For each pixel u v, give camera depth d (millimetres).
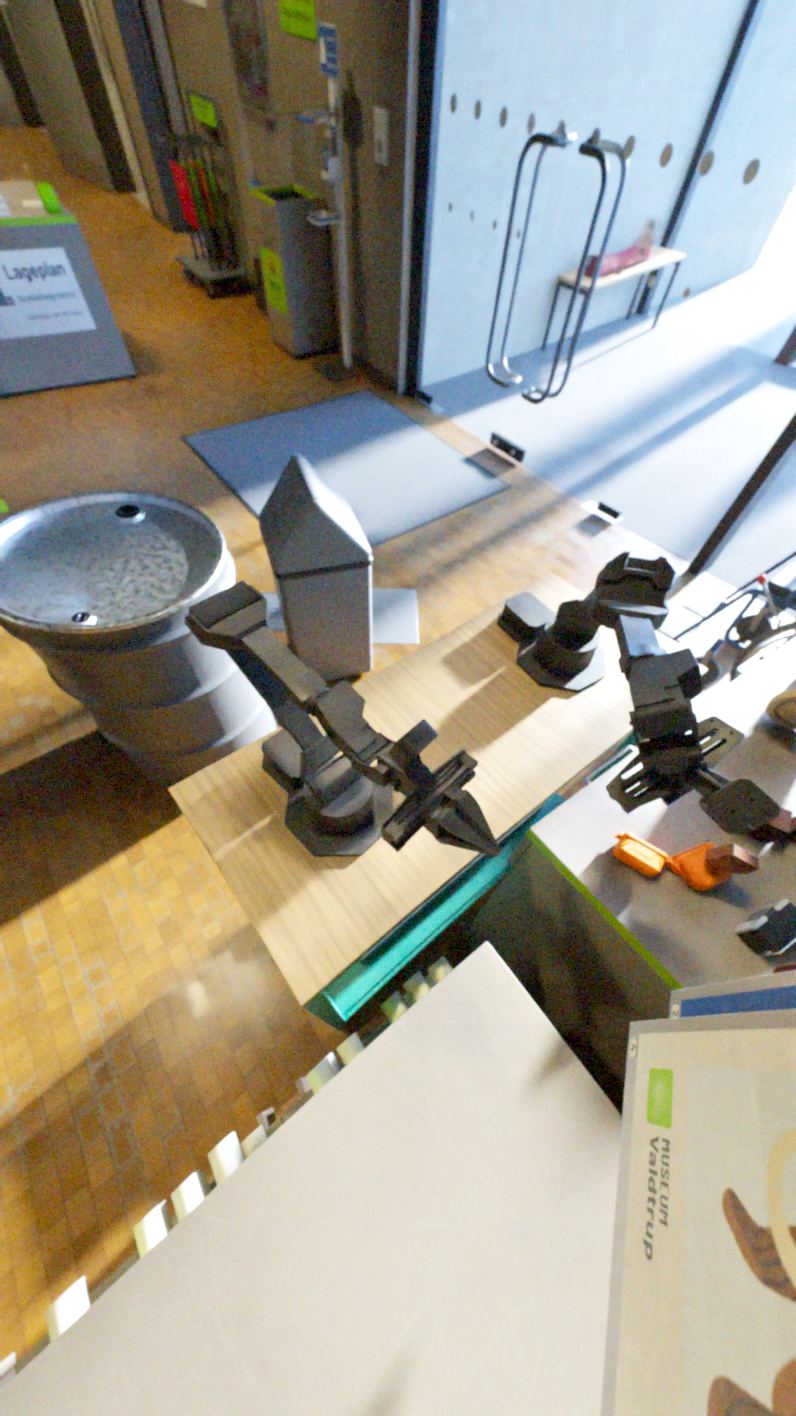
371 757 590
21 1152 1320
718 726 563
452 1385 551
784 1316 326
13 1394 545
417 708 1019
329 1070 822
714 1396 357
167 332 4374
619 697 1053
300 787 884
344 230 3582
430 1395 547
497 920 1268
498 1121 662
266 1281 584
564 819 891
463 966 762
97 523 1453
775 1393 319
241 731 1729
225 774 912
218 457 3325
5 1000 1502
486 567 2788
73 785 1904
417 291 3484
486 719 1008
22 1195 1279
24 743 2005
